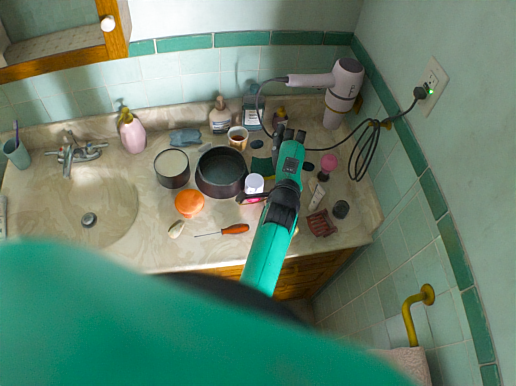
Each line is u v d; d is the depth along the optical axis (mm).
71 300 74
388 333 827
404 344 738
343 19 822
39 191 961
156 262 844
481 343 456
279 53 895
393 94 726
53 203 1011
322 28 844
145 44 787
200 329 75
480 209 487
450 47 501
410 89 658
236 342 74
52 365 64
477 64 444
